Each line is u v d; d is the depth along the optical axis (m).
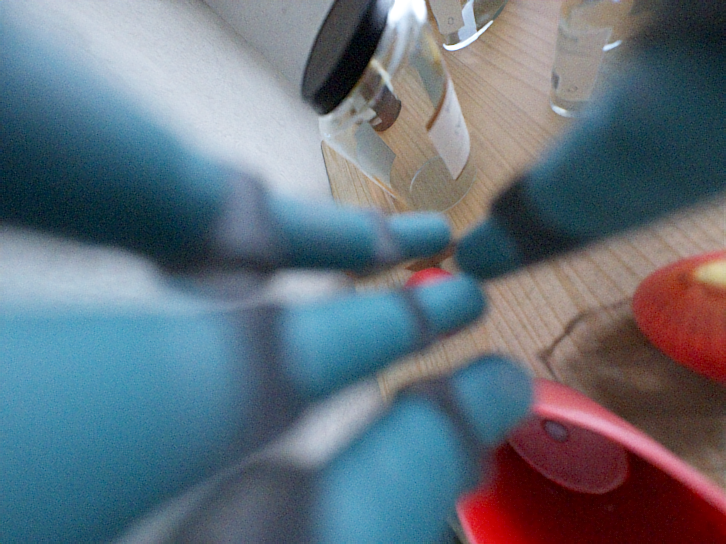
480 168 0.194
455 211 0.206
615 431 0.065
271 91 0.437
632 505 0.098
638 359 0.113
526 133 0.169
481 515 0.096
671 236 0.112
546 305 0.149
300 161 0.384
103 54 0.186
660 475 0.086
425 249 0.051
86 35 0.182
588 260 0.136
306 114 0.531
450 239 0.054
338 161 0.413
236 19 0.436
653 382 0.109
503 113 0.185
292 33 0.480
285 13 0.447
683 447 0.098
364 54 0.086
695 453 0.096
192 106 0.243
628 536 0.091
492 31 0.204
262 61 0.481
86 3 0.197
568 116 0.149
